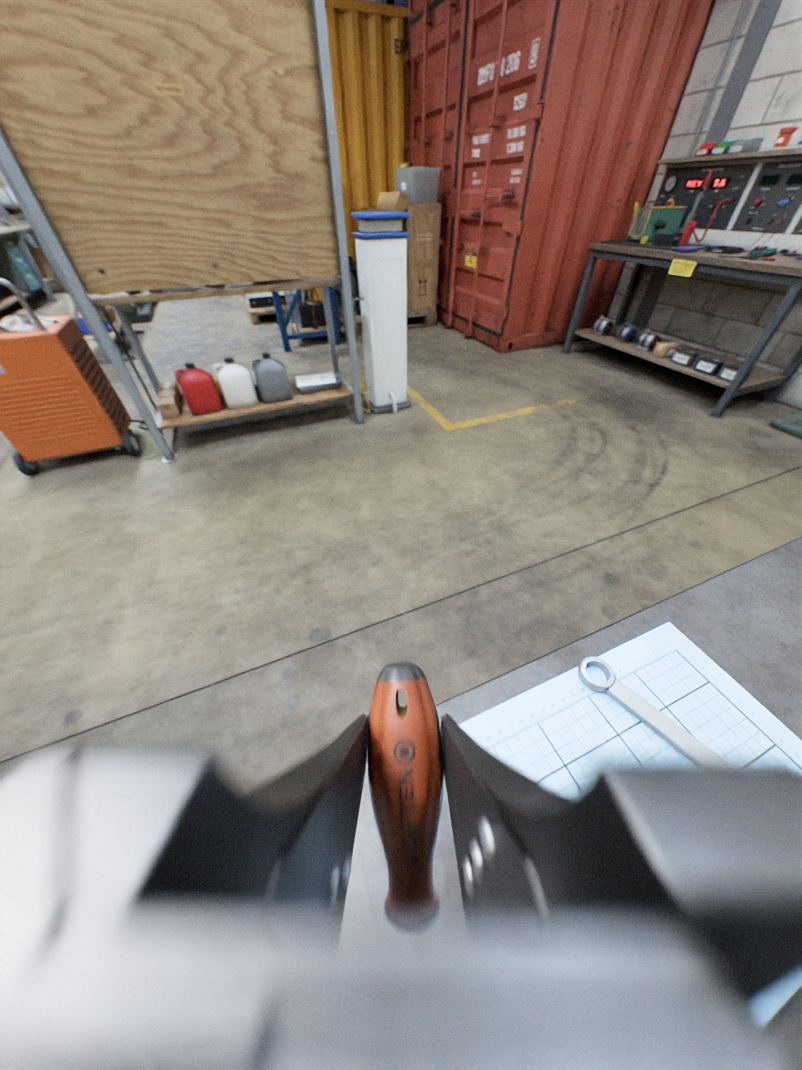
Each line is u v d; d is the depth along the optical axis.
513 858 0.054
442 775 0.121
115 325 3.745
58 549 1.661
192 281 1.756
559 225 3.088
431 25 3.277
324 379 2.514
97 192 1.467
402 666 0.131
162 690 1.182
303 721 1.109
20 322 1.757
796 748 0.255
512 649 1.279
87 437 2.075
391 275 2.141
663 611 0.344
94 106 1.336
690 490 1.952
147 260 1.649
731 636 0.324
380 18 3.574
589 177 2.957
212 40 1.345
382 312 2.253
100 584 1.508
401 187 3.708
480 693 0.288
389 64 3.821
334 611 1.402
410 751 0.117
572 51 2.385
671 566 1.557
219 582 1.511
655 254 2.632
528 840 0.051
